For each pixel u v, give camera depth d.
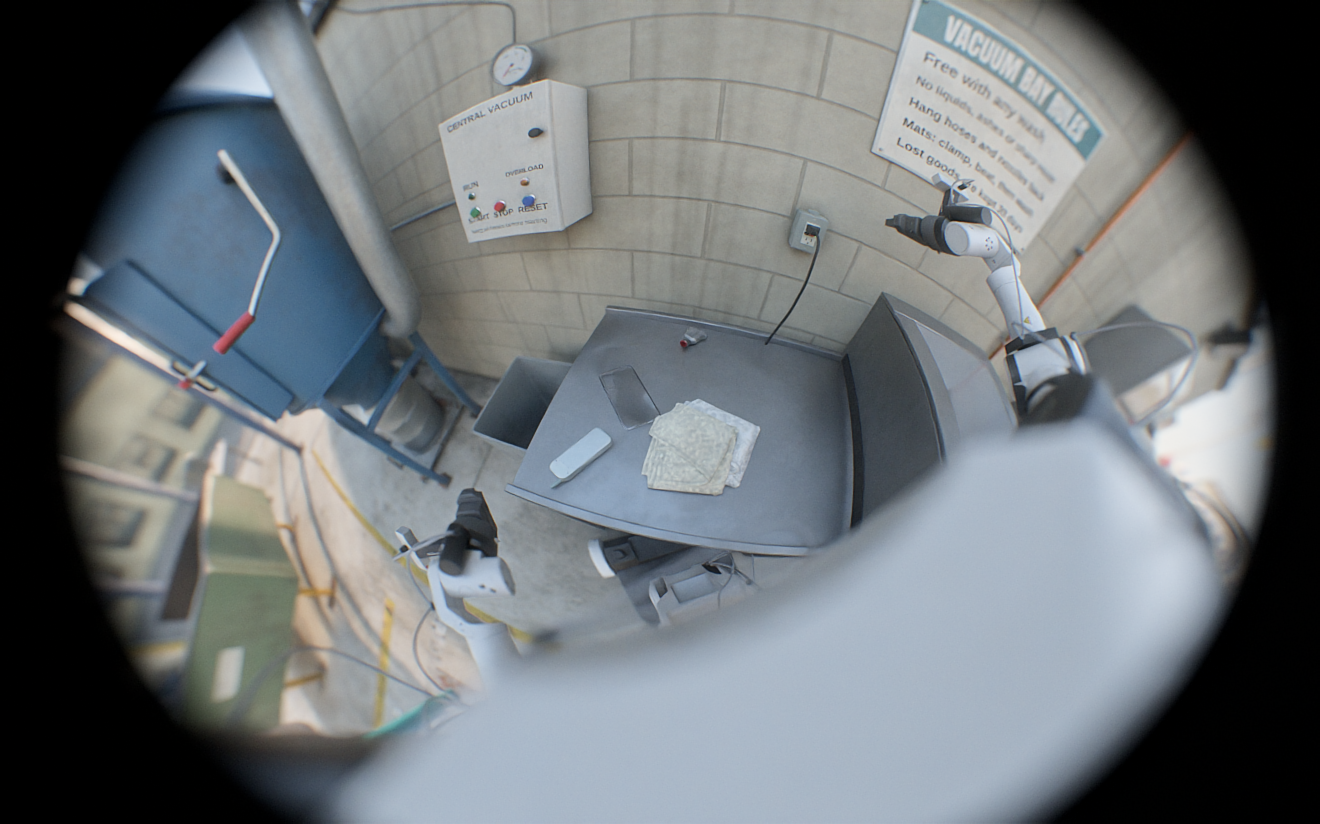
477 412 1.493
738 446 0.525
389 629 0.524
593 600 0.992
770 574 1.085
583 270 0.823
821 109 0.196
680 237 0.659
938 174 0.146
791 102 0.205
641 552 0.997
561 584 1.025
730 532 0.464
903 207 0.339
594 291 0.902
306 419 1.278
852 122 0.196
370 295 0.550
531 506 1.246
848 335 0.796
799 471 0.533
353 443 1.267
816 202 0.448
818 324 0.803
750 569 1.107
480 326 1.198
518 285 0.919
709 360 0.690
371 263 0.367
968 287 0.407
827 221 0.453
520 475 0.506
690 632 0.061
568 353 1.265
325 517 0.815
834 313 0.742
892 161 0.238
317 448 1.135
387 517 1.025
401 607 0.676
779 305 0.788
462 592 0.210
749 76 0.165
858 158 0.281
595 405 0.606
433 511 1.135
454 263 0.818
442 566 0.200
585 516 0.452
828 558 0.093
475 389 1.633
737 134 0.333
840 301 0.695
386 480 1.172
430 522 1.091
